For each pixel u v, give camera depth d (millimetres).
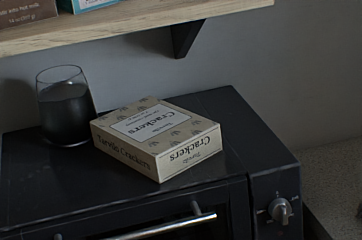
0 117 1047
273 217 831
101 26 783
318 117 1209
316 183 1116
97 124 904
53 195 823
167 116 898
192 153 837
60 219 776
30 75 1028
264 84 1146
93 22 787
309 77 1163
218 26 1072
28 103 1049
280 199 831
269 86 1150
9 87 1028
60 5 860
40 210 793
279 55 1127
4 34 788
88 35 784
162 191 800
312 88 1176
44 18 824
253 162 835
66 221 770
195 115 890
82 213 784
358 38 1152
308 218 1063
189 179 816
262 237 859
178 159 822
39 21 824
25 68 1021
